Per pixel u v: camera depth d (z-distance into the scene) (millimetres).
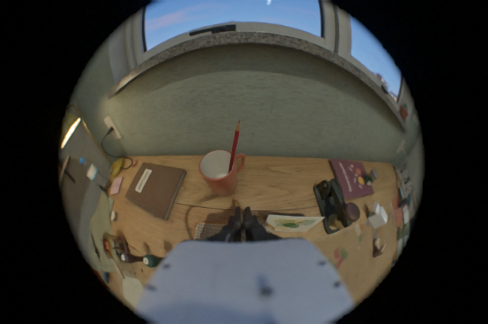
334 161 290
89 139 214
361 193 207
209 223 210
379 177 239
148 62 101
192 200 246
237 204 153
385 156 267
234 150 190
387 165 271
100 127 212
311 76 151
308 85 168
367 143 246
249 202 243
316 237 177
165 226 200
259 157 326
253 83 183
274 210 230
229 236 78
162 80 162
